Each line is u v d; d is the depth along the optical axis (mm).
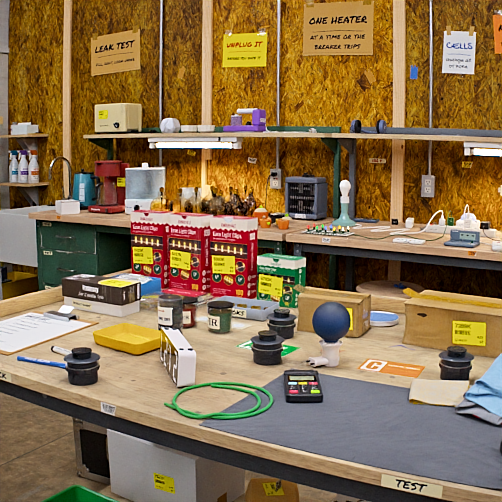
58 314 1694
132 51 4317
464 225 3049
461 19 3242
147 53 4263
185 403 1164
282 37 3768
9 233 4237
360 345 1509
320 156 3754
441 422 1069
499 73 3187
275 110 3856
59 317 1680
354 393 1210
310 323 1609
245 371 1336
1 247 4307
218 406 1153
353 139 3546
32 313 1740
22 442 2843
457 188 3385
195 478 1796
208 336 1576
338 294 1628
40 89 4803
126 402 1162
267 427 1063
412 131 3376
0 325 1615
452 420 1076
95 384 1245
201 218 1963
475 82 3257
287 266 1838
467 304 1478
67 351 1402
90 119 4583
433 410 1121
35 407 3251
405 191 3532
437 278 3504
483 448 965
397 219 3408
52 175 4843
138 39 4279
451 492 859
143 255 2096
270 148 3906
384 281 3190
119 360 1390
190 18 4062
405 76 3438
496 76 3198
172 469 1839
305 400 1164
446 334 1456
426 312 1482
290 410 1133
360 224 3412
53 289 1869
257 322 1703
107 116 4092
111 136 4103
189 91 4137
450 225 3092
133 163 4436
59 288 1889
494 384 1124
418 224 3443
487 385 1106
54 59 4695
